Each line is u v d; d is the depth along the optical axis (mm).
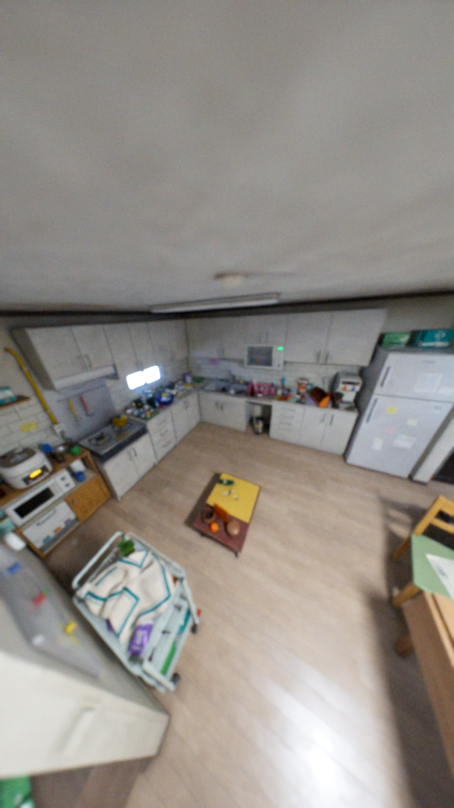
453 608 827
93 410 2222
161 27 90
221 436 3193
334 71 110
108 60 100
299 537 1696
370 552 1564
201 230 300
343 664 1076
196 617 1174
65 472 1705
